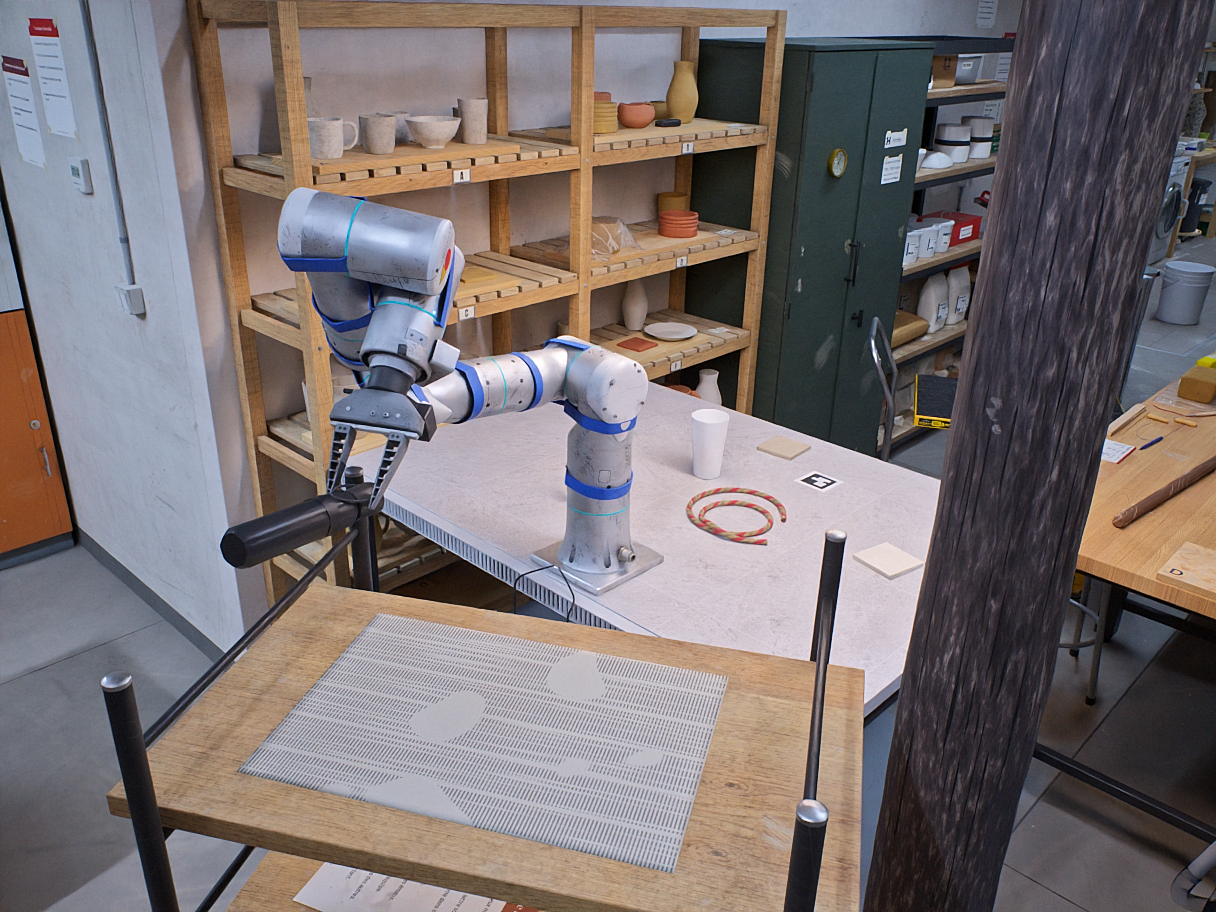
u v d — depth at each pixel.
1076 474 1.096
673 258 3.210
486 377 1.741
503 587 3.212
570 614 1.928
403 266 1.286
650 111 3.018
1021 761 1.277
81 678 3.100
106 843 2.505
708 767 1.092
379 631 1.311
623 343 3.384
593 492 1.909
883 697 1.696
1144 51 0.917
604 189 3.455
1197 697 3.138
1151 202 0.999
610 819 1.019
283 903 1.297
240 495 2.797
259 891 1.313
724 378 3.889
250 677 1.217
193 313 2.558
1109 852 2.551
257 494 2.799
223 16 2.232
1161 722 3.023
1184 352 6.329
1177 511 2.510
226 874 1.161
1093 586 3.729
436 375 1.390
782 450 2.544
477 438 2.596
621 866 0.964
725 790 1.060
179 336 2.659
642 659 1.268
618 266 3.033
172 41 2.311
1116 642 3.401
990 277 1.069
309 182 2.225
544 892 0.939
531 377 1.797
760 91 3.421
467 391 1.714
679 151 3.076
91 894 2.363
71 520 3.838
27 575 3.635
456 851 0.977
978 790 1.274
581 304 2.965
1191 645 3.395
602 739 1.129
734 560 2.057
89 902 2.342
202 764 1.079
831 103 3.396
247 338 2.618
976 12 4.921
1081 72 0.940
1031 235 1.015
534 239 3.294
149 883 1.022
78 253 2.994
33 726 2.895
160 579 3.320
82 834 2.530
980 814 1.289
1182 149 8.259
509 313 3.250
